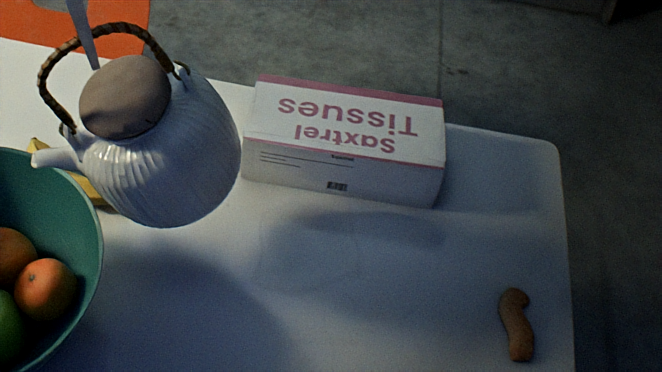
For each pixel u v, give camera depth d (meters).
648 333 1.309
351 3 2.322
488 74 2.011
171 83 0.642
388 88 1.990
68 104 0.951
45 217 0.737
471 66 2.044
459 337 0.650
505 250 0.727
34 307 0.634
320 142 0.782
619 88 1.924
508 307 0.656
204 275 0.731
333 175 0.787
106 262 0.749
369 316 0.679
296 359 0.647
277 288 0.713
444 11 2.265
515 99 1.921
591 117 1.841
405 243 0.747
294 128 0.801
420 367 0.629
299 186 0.814
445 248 0.737
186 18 2.296
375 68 2.061
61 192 0.714
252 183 0.829
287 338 0.666
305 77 2.045
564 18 2.205
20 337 0.635
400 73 2.037
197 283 0.724
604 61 2.023
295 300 0.700
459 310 0.674
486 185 0.802
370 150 0.768
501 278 0.699
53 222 0.731
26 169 0.735
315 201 0.802
